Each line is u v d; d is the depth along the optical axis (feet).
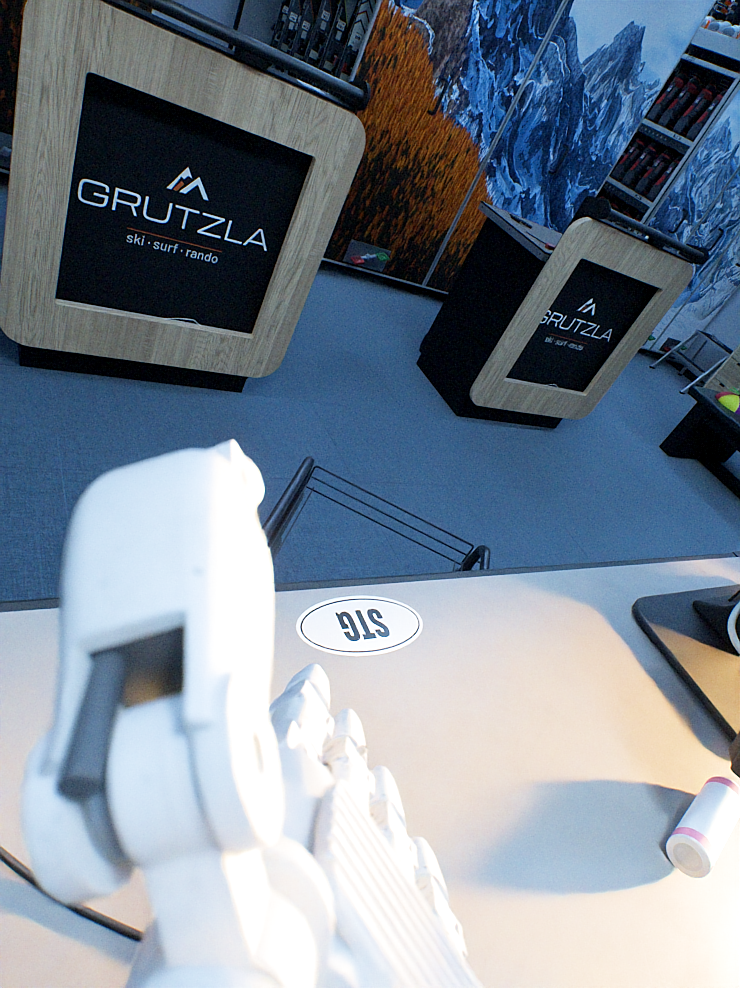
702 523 11.365
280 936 0.177
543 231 10.148
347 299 12.238
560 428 11.900
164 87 5.172
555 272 8.590
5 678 1.003
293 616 1.357
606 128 12.916
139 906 0.853
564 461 10.807
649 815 1.361
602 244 8.581
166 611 0.186
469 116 11.536
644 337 10.460
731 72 13.726
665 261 9.350
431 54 10.501
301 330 10.258
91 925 0.815
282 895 0.205
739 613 1.954
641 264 9.181
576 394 10.806
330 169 6.223
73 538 0.214
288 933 0.181
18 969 0.753
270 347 7.420
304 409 8.413
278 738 0.382
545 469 10.233
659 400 16.474
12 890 0.807
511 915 1.064
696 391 12.733
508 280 9.411
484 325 9.810
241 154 5.997
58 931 0.796
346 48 11.246
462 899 1.049
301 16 12.832
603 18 11.263
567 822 1.256
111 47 4.844
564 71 11.672
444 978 0.261
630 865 1.242
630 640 1.832
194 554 0.201
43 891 0.813
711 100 14.449
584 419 12.858
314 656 1.300
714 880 1.302
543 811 1.252
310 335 10.260
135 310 6.655
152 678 0.198
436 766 1.225
